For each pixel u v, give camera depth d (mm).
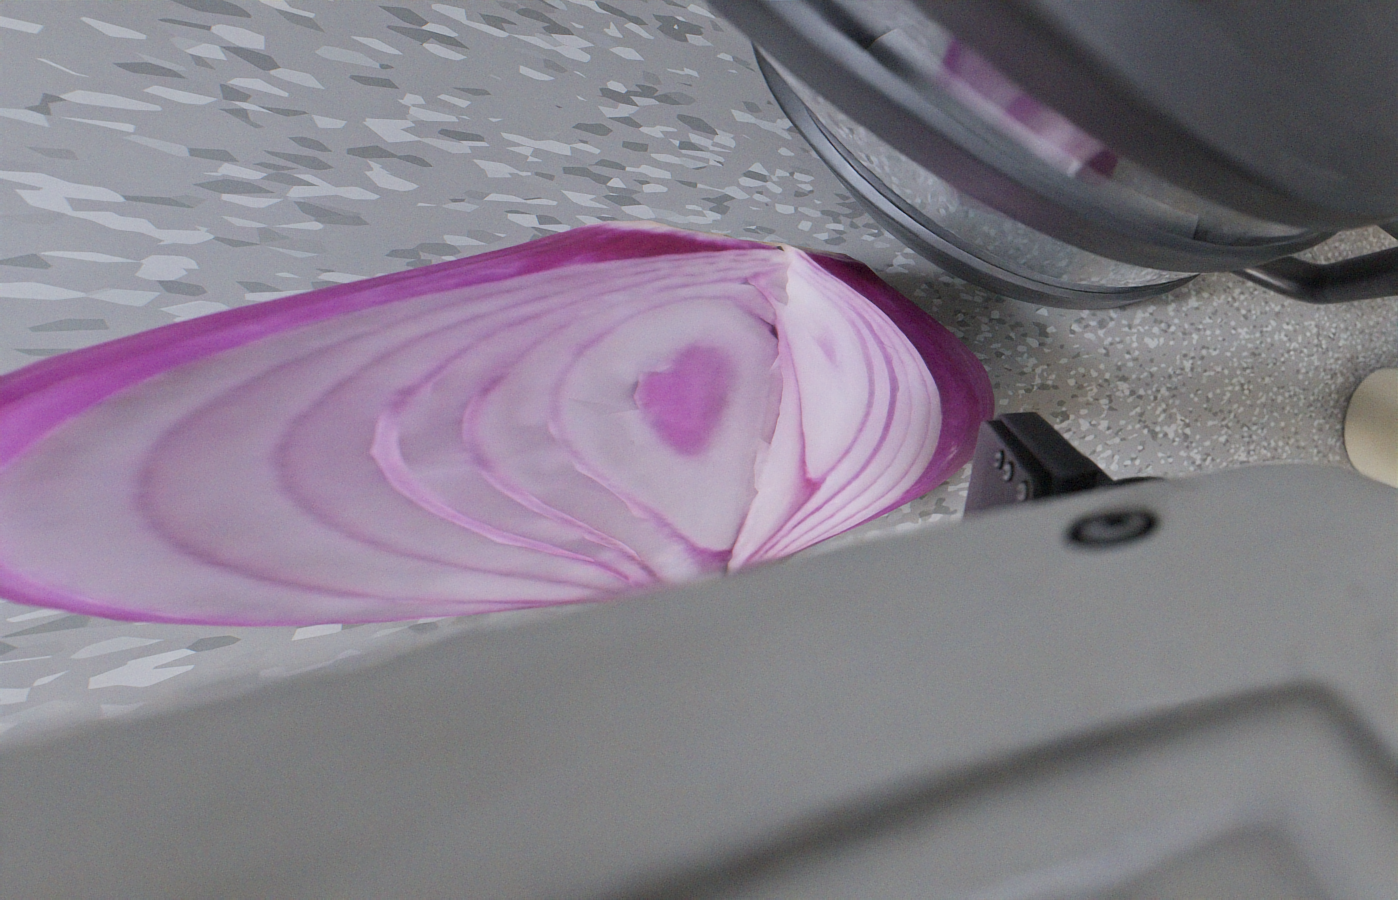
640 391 101
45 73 107
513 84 122
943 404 115
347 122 115
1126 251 74
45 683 109
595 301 97
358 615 91
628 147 128
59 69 108
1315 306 266
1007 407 167
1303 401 261
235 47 112
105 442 80
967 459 129
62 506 80
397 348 89
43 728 109
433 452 91
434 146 118
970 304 160
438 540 93
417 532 92
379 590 91
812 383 113
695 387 105
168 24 111
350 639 117
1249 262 83
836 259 116
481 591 96
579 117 125
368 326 87
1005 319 166
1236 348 230
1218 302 222
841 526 115
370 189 116
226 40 112
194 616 85
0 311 106
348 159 115
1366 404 270
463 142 120
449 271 93
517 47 123
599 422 99
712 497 109
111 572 82
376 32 117
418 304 89
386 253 116
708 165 133
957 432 118
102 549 81
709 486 109
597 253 98
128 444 81
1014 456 71
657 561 106
